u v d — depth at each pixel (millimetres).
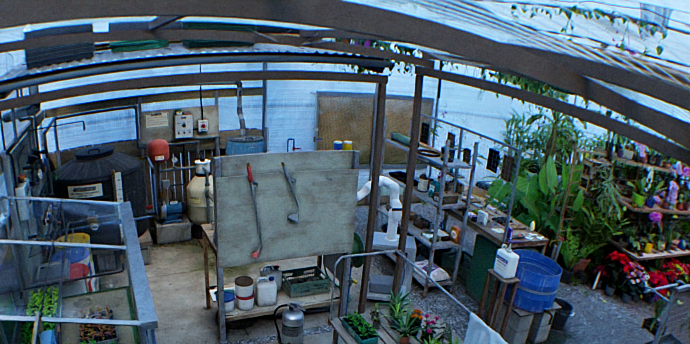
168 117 5729
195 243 6170
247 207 3753
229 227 3800
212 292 4662
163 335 4467
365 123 6753
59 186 4950
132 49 3026
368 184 4235
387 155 7154
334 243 4175
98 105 5425
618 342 4485
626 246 5320
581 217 5271
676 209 5361
